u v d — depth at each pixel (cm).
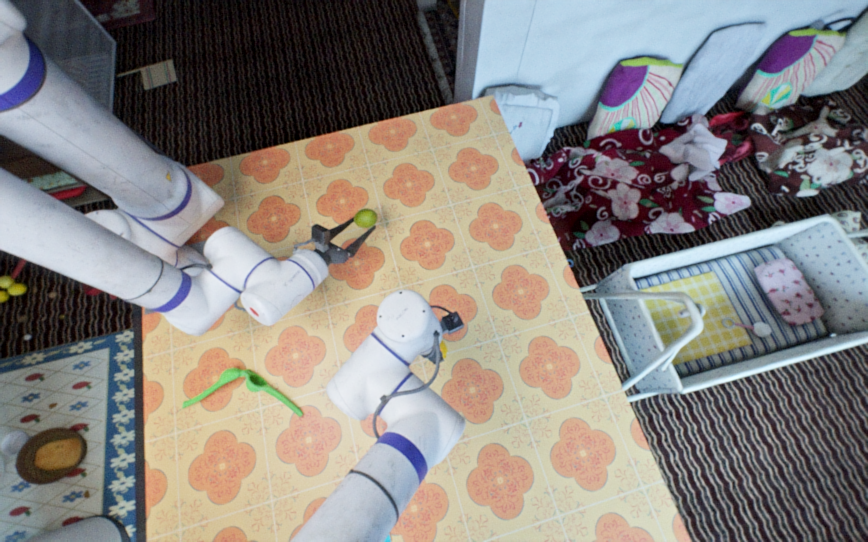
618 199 194.7
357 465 54.0
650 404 176.3
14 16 41.1
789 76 210.5
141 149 70.1
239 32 262.8
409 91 242.8
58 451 170.1
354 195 120.3
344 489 49.6
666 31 180.4
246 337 105.1
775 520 159.9
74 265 57.2
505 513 89.9
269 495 91.7
